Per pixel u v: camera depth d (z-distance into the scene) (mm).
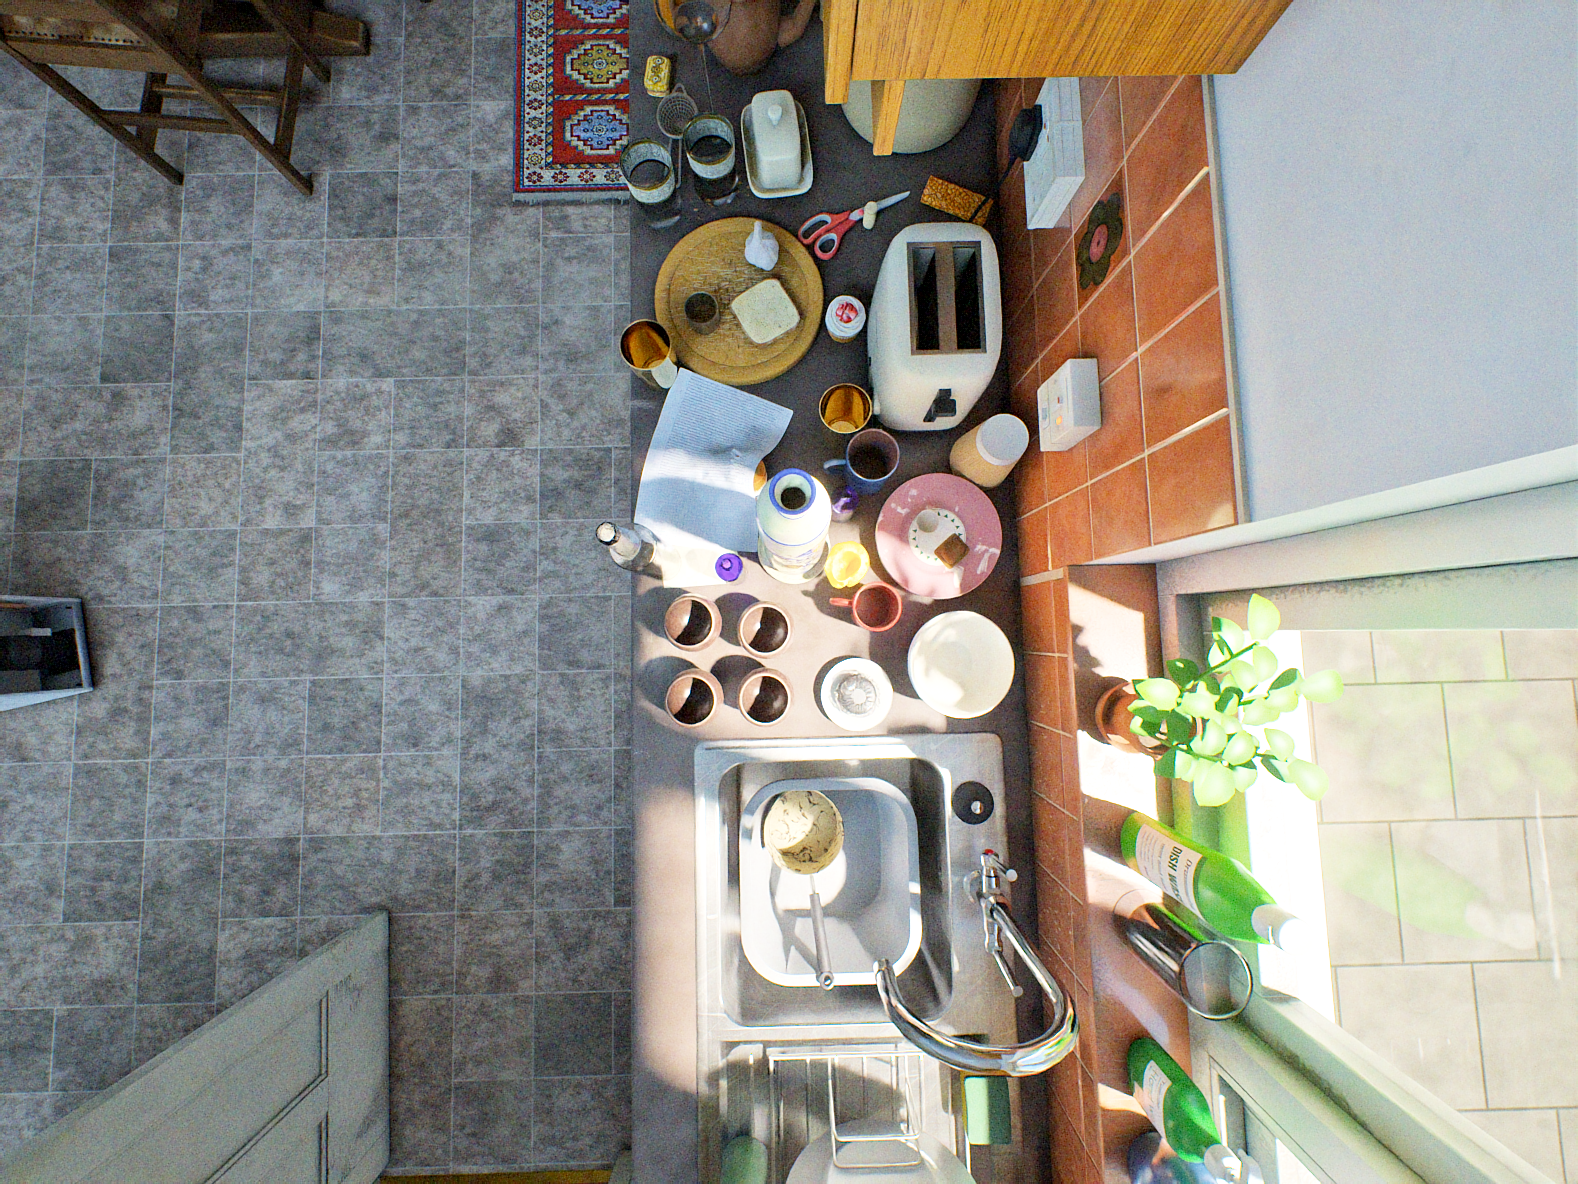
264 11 1709
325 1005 1484
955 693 849
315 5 1948
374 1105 1623
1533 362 276
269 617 1791
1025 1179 827
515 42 1935
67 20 1457
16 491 1817
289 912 1725
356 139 1912
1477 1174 411
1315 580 504
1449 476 315
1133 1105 667
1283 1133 543
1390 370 342
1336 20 370
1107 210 625
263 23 1861
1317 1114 511
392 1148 1677
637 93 950
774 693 858
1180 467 518
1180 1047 672
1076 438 684
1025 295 846
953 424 867
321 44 1892
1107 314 630
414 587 1801
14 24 1461
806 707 876
